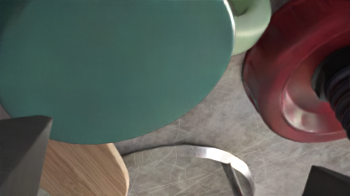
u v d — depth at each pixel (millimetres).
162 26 233
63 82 239
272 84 403
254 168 501
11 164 61
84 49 231
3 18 219
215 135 464
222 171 487
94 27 226
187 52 244
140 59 241
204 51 246
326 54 412
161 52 241
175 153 456
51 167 373
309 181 96
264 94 409
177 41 240
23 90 237
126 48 236
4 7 220
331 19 383
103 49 233
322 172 93
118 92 249
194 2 230
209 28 239
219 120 455
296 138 444
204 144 468
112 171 373
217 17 237
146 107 258
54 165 373
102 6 221
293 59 393
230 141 473
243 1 308
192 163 472
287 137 442
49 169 374
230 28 242
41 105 244
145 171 465
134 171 461
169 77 250
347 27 387
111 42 232
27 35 221
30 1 214
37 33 222
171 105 261
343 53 411
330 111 452
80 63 235
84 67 237
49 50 228
